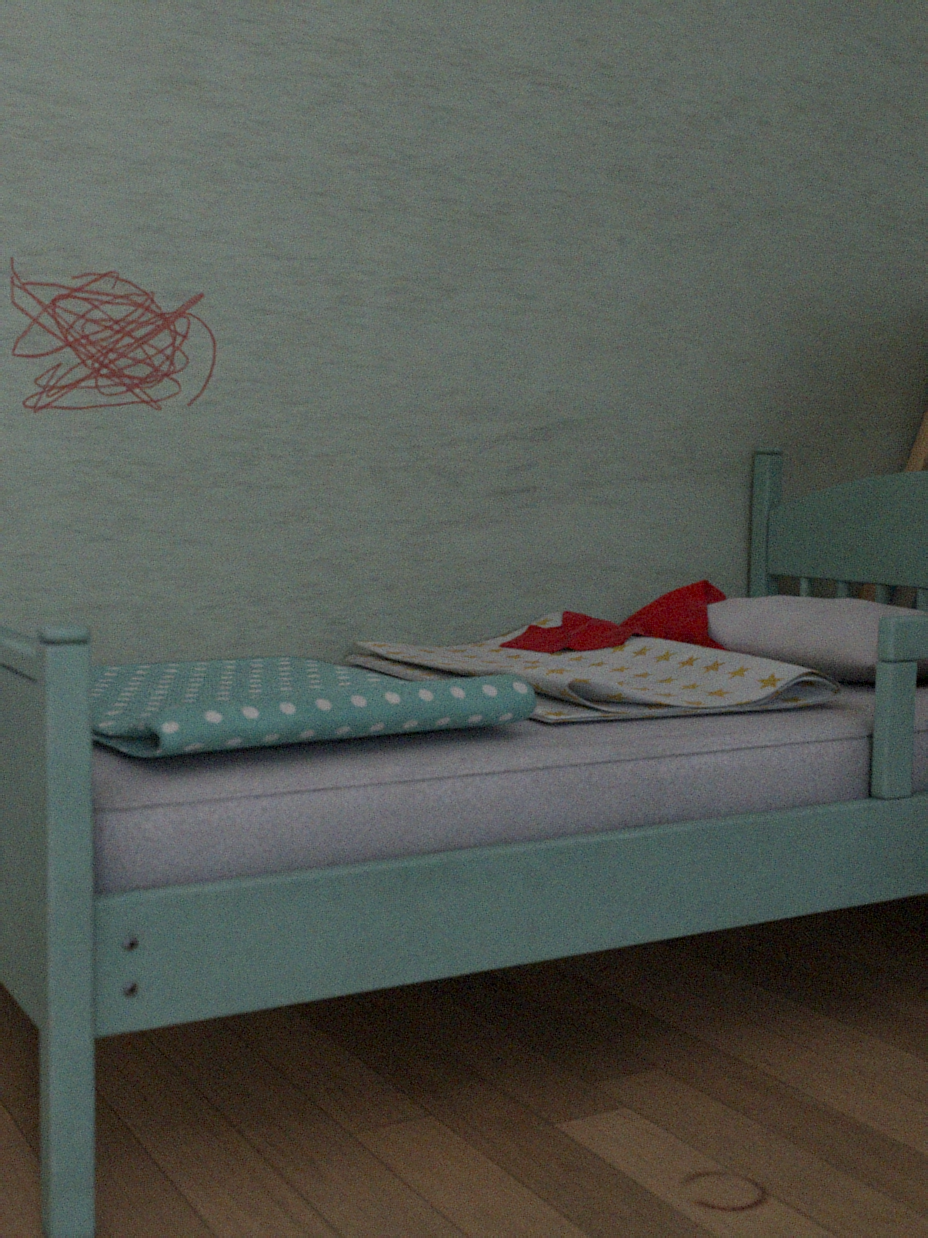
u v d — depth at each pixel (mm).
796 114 2384
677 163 2275
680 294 2299
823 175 2424
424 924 1247
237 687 1547
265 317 1962
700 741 1446
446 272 2091
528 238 2154
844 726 1545
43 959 1090
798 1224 1158
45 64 1793
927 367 2579
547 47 2142
